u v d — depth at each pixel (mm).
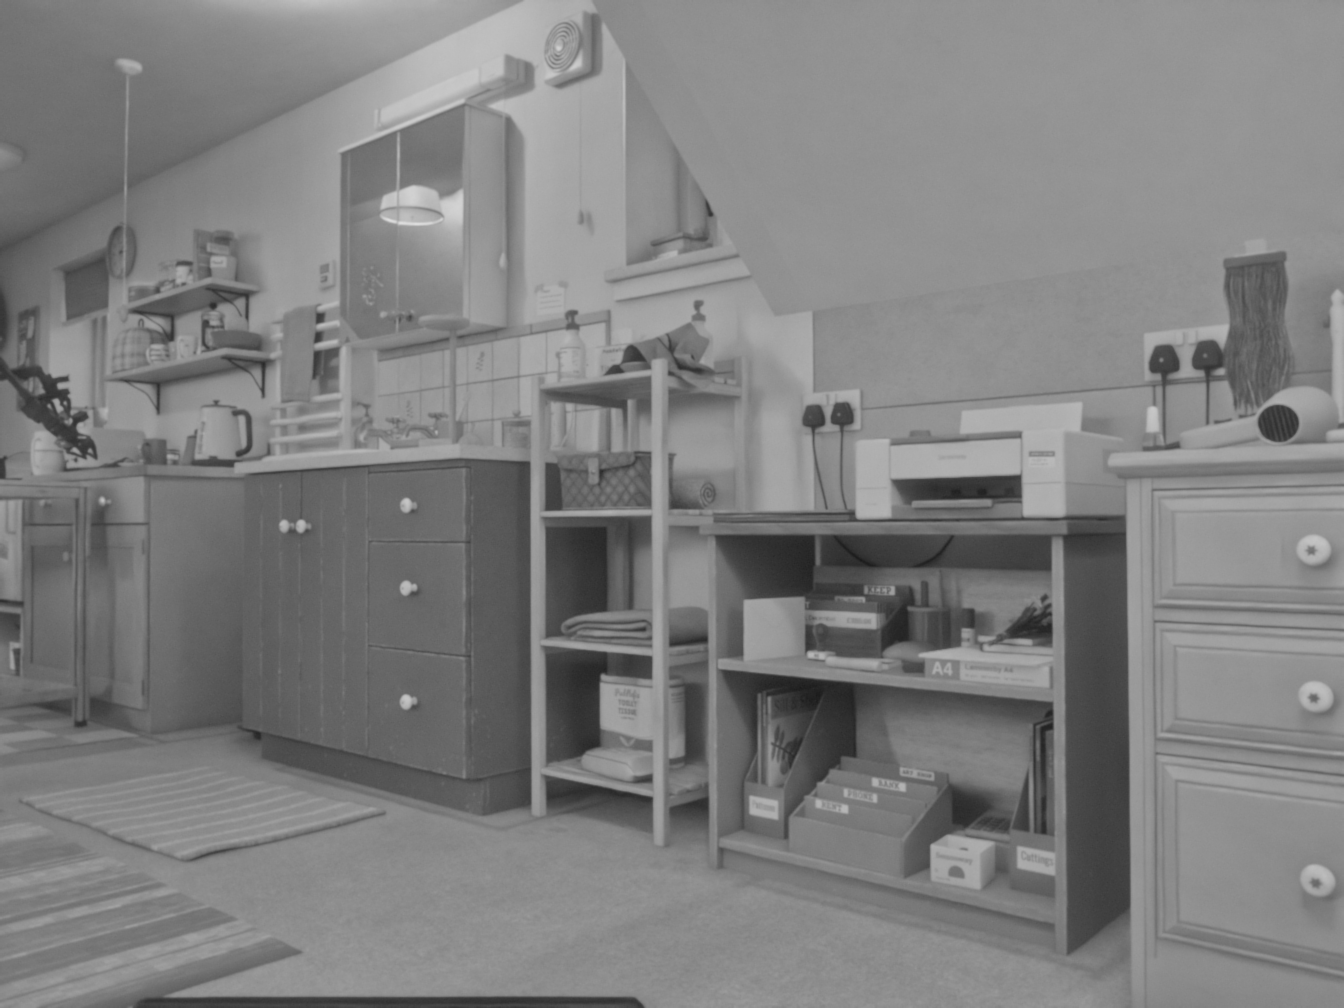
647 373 2409
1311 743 1393
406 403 3524
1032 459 1786
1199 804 1473
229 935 1832
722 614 2230
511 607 2688
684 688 2633
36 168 4643
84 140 4316
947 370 2312
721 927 1880
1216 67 1734
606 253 2967
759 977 1669
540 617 2623
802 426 2546
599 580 2917
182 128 4201
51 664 4195
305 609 3030
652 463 2393
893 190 2185
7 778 3007
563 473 2605
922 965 1709
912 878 1940
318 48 3512
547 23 3137
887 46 1958
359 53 3552
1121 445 1952
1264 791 1423
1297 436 1410
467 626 2588
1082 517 1818
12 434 5828
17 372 4310
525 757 2711
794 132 2185
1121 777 1936
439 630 2641
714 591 2215
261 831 2446
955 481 2057
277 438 3868
